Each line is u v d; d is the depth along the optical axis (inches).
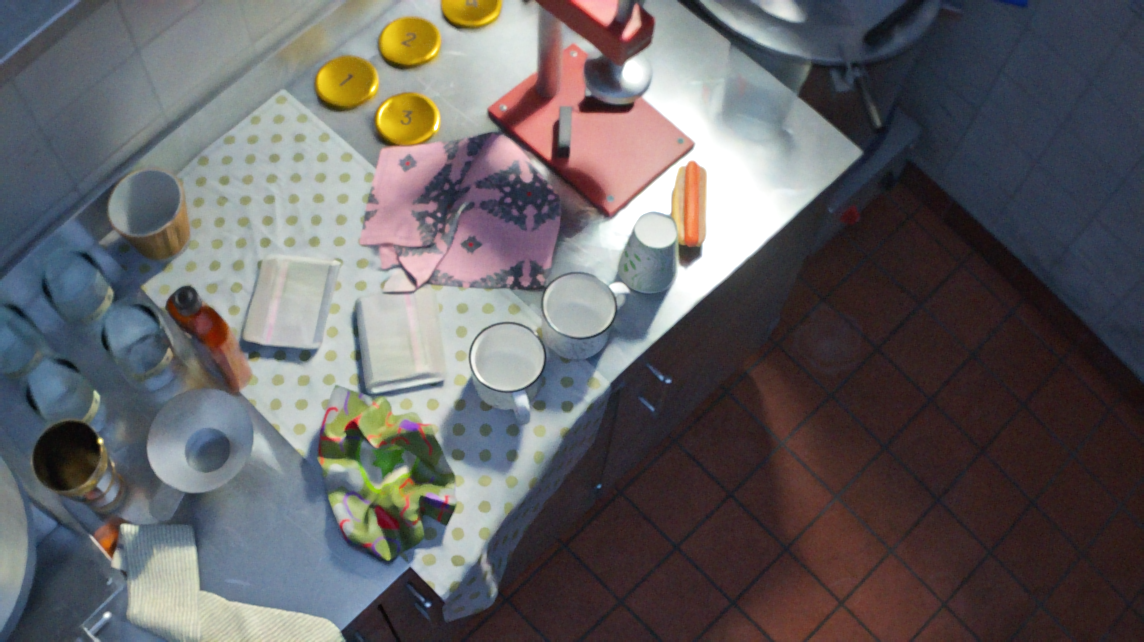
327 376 63.94
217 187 66.42
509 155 65.90
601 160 66.02
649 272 63.00
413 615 74.39
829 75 72.04
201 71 61.84
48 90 53.86
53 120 55.89
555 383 63.79
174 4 55.76
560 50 62.77
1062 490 98.45
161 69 59.18
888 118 86.45
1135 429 99.63
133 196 63.22
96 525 62.37
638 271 63.26
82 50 53.44
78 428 58.00
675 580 97.00
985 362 100.87
